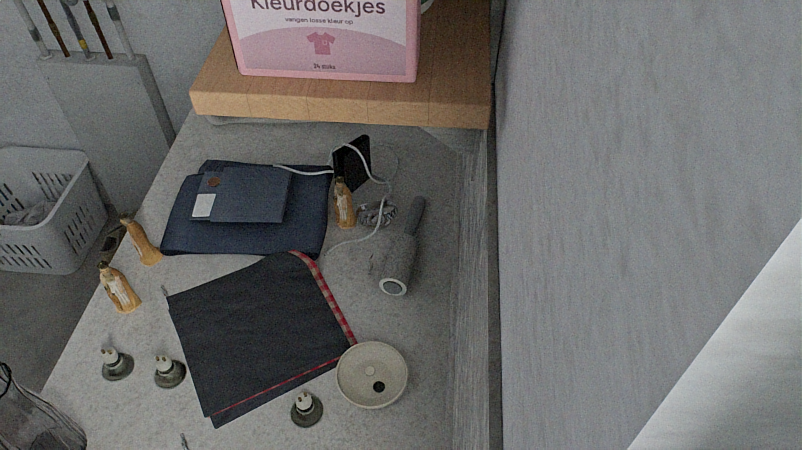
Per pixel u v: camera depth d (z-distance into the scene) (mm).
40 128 2176
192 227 1074
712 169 97
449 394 826
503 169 426
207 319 980
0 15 1832
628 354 132
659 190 119
